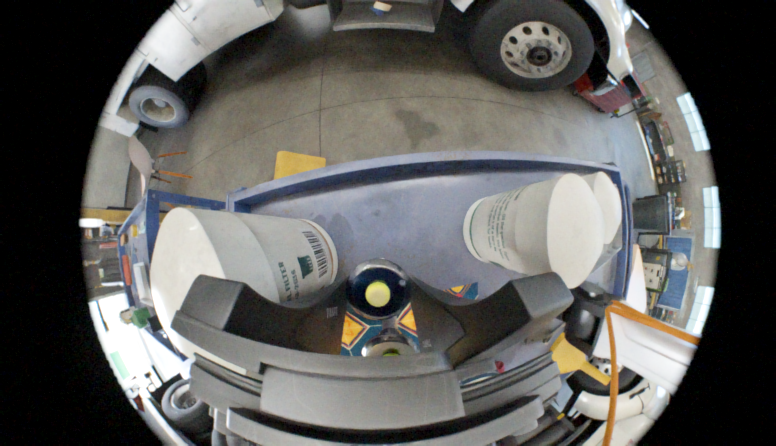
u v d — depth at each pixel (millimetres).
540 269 106
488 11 440
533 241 107
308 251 143
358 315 225
